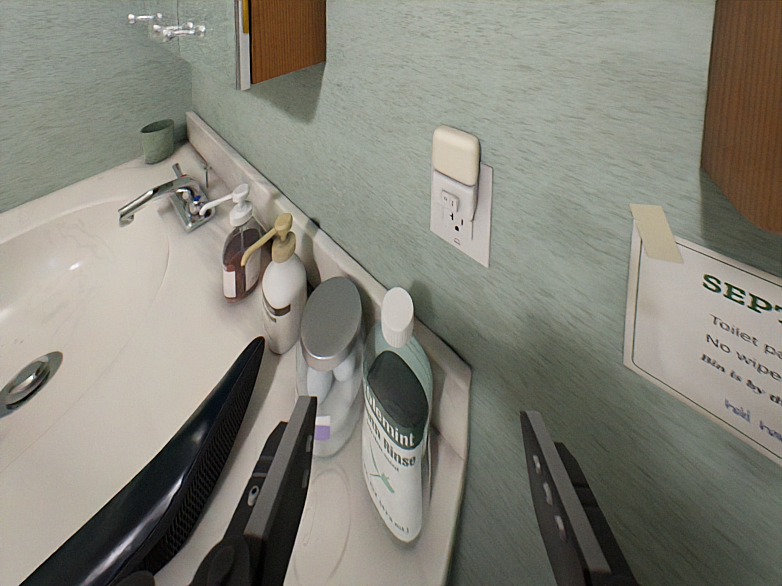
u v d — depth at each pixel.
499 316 0.248
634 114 0.183
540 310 0.225
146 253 0.522
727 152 0.141
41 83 0.559
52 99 0.572
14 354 0.406
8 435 0.334
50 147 0.573
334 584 0.202
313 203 0.428
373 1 0.328
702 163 0.162
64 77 0.585
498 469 0.255
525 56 0.224
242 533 0.062
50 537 0.217
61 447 0.260
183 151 0.721
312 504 0.233
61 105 0.583
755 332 0.153
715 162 0.150
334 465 0.252
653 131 0.177
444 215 0.272
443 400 0.265
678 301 0.173
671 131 0.172
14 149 0.534
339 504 0.233
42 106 0.561
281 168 0.487
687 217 0.169
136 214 0.554
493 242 0.248
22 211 0.526
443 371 0.264
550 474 0.070
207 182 0.569
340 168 0.382
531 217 0.227
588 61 0.197
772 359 0.150
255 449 0.260
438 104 0.278
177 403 0.288
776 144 0.112
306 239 0.407
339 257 0.369
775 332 0.149
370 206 0.347
